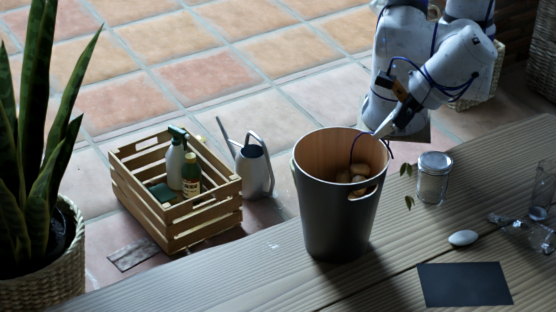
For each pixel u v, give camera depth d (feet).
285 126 12.068
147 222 10.178
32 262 8.537
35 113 8.303
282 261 7.441
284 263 7.423
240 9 14.694
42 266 8.549
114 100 12.548
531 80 12.644
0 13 14.553
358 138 7.386
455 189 8.202
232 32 14.089
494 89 12.535
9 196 7.232
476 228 7.779
